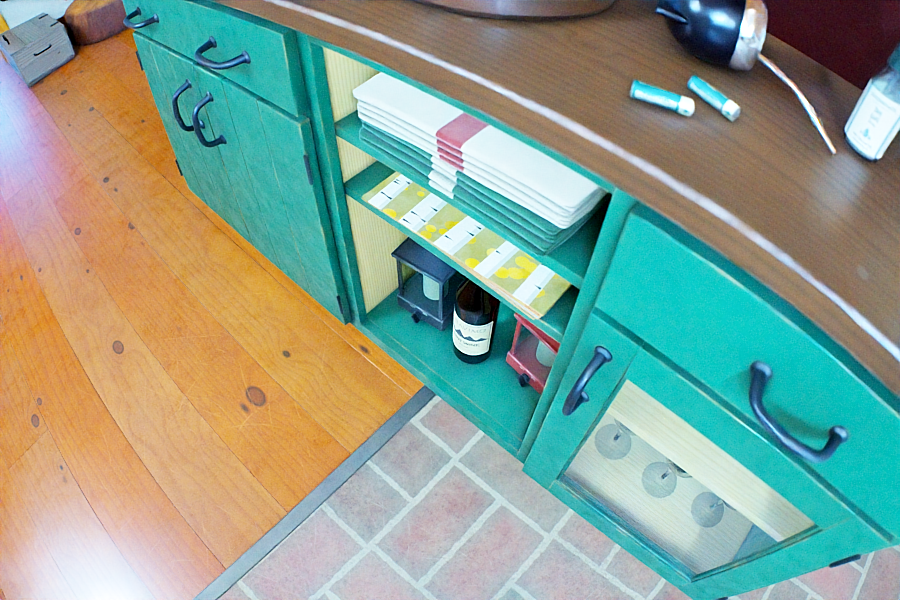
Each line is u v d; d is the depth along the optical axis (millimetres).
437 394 1009
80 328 1156
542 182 497
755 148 356
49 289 1223
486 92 393
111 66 1901
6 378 1068
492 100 395
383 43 431
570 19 456
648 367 494
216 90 774
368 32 436
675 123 365
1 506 885
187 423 1034
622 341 498
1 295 1214
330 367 1111
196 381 1087
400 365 1115
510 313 1071
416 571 888
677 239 378
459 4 441
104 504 922
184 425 1031
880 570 811
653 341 466
